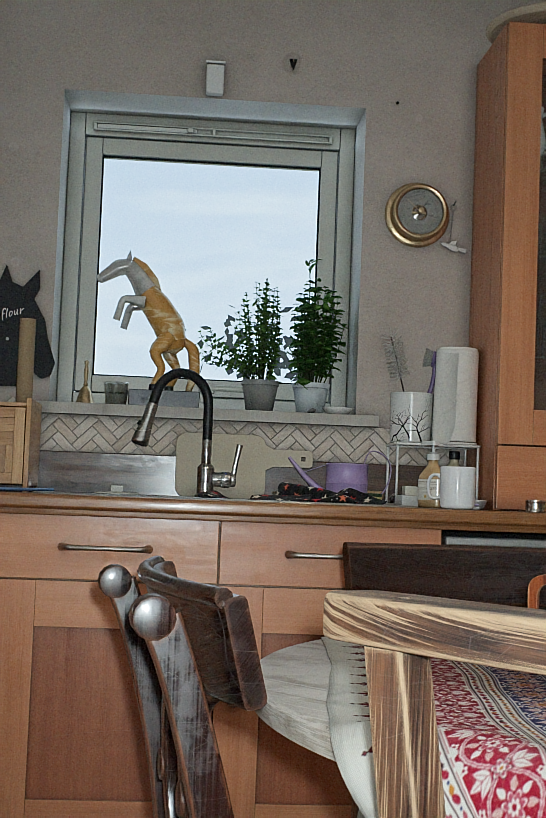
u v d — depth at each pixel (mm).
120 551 2748
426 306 3484
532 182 3178
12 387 3380
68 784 2752
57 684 2763
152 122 3656
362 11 3520
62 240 3572
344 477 3199
